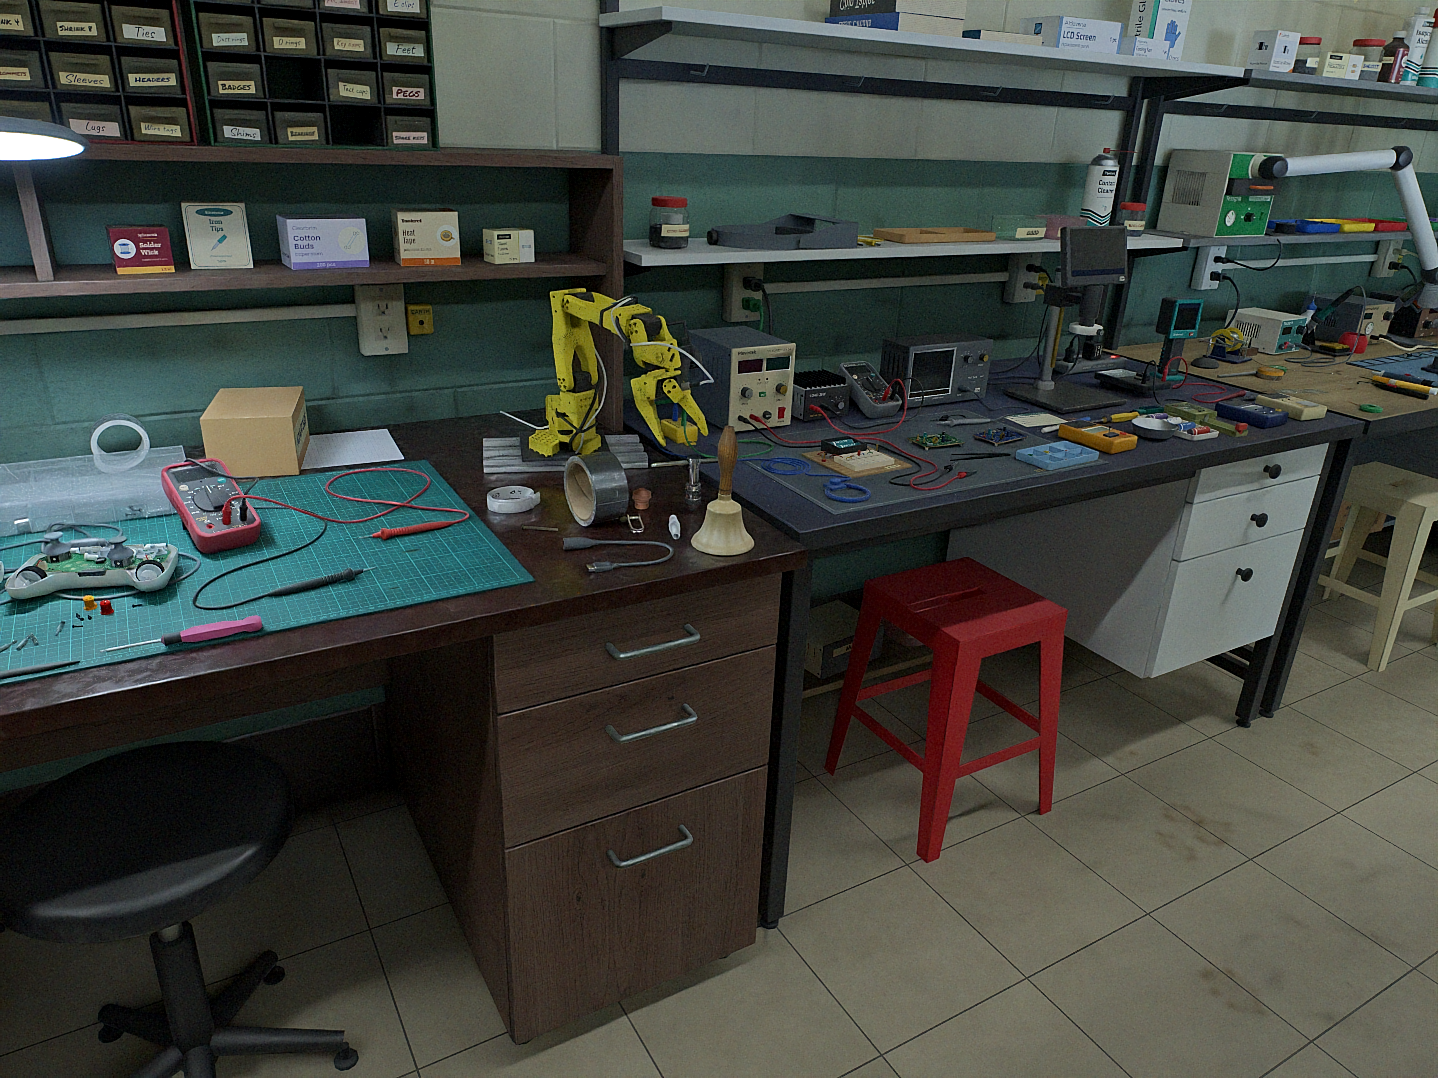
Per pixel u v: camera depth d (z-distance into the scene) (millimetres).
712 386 1772
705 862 1457
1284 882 1851
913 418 1894
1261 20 2475
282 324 1583
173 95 1268
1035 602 1871
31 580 1067
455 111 1601
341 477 1461
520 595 1142
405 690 1672
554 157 1514
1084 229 1919
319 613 1074
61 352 1445
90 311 1445
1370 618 2903
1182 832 1971
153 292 1477
